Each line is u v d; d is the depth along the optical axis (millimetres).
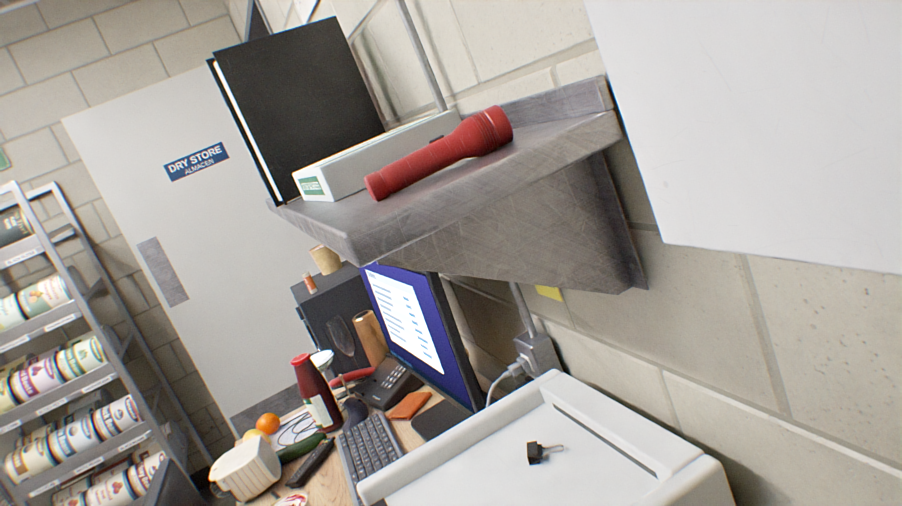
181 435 3123
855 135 235
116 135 2900
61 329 3071
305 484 1442
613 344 890
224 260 3121
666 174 349
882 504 537
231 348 3176
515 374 1086
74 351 2561
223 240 3109
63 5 2929
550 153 597
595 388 1017
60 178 3001
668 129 330
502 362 1473
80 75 2984
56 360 2576
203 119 3020
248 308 3184
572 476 796
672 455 713
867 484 543
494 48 805
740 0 254
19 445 2663
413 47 975
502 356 1435
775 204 287
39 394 2515
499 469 872
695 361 709
